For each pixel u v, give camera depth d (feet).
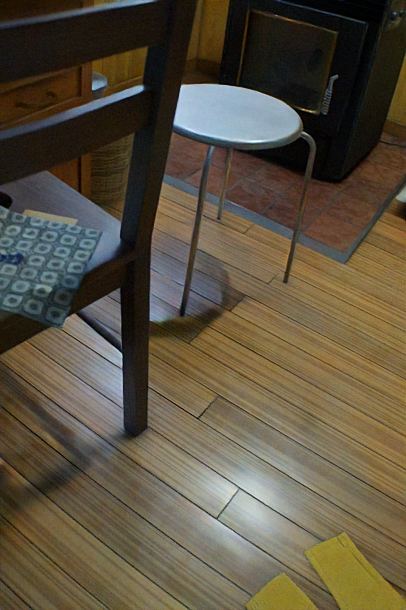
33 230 2.664
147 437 3.505
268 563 2.863
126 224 2.583
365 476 3.317
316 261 5.113
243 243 5.271
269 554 2.907
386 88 6.232
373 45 5.156
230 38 6.169
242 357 4.104
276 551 2.921
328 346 4.234
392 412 3.733
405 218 5.857
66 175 4.692
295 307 4.578
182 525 3.036
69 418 3.590
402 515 3.094
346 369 4.049
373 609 2.621
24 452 3.362
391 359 4.147
